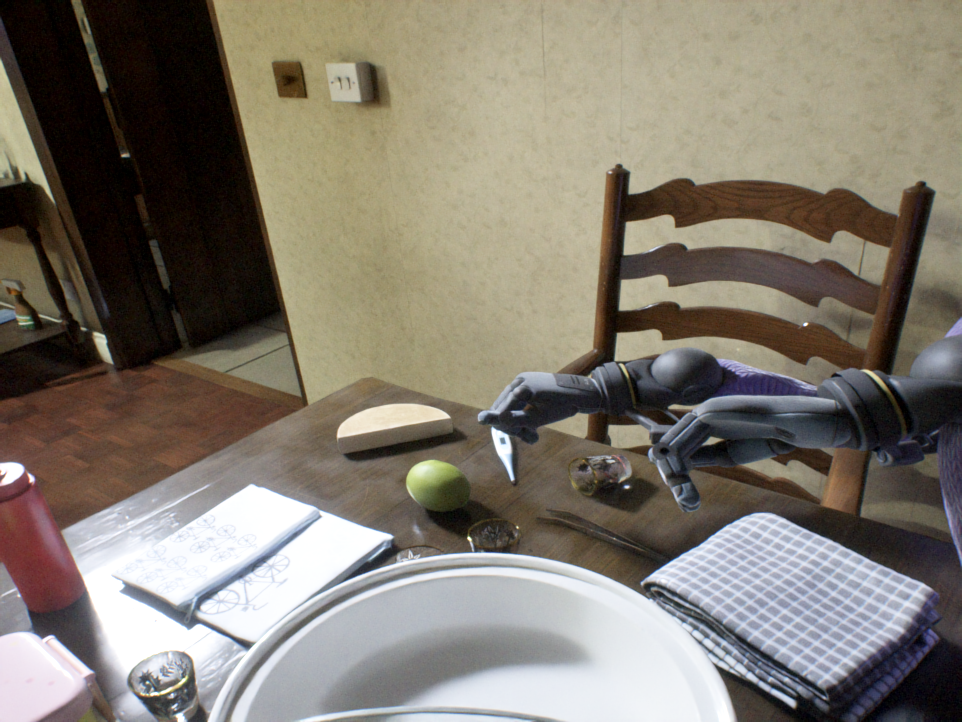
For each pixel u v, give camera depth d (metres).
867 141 1.112
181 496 0.935
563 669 0.614
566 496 0.884
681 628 0.565
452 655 0.634
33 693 0.534
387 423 1.007
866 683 0.583
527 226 1.547
